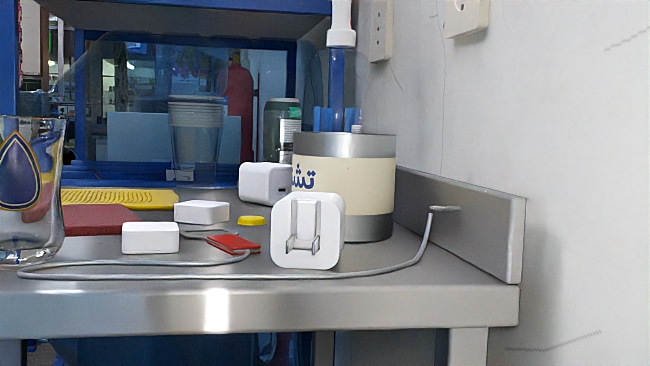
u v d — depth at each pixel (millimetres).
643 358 366
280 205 482
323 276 455
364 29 1014
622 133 387
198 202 687
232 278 446
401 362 801
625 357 382
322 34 1375
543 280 473
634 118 377
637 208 373
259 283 439
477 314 455
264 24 1332
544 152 474
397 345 818
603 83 406
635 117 376
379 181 598
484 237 494
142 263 479
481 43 585
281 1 1025
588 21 423
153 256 512
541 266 476
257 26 1365
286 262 486
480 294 454
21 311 403
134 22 1372
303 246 484
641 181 370
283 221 483
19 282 423
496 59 554
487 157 568
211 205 667
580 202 428
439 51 688
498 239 470
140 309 415
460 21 609
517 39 518
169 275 440
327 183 589
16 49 973
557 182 456
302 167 604
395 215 721
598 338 407
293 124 926
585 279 422
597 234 410
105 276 434
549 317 464
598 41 412
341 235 498
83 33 1518
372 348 936
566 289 443
